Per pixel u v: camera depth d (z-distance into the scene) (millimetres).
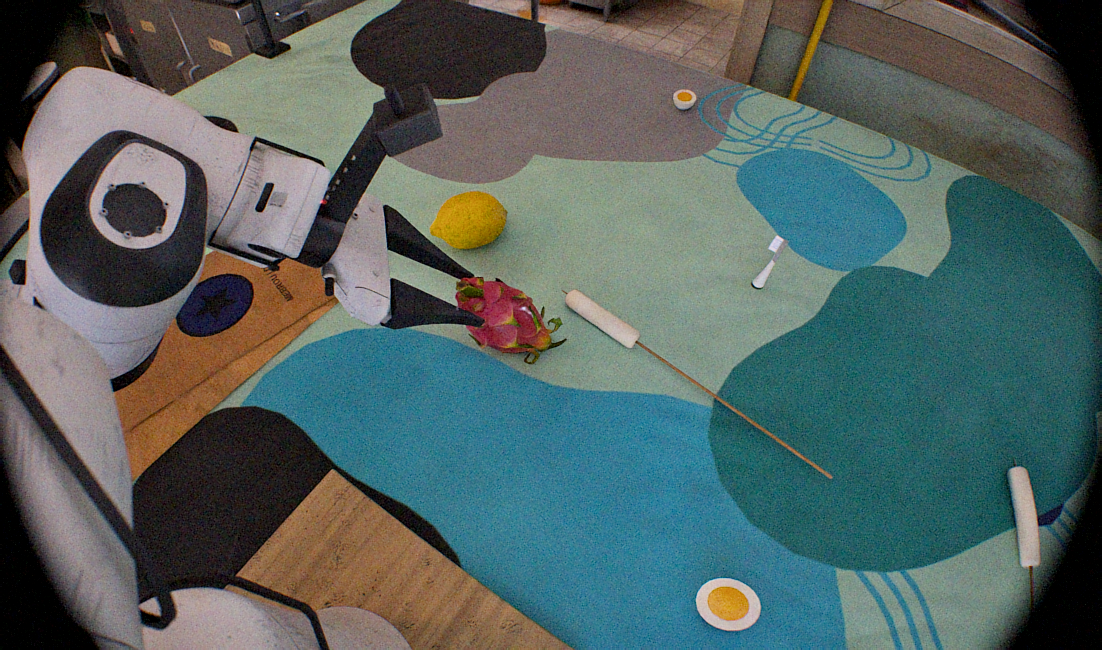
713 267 660
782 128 880
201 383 532
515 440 504
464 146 818
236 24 1196
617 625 403
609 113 891
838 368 565
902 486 477
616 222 710
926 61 999
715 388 546
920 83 1046
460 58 1016
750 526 455
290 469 478
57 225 212
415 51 1037
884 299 633
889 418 525
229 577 227
